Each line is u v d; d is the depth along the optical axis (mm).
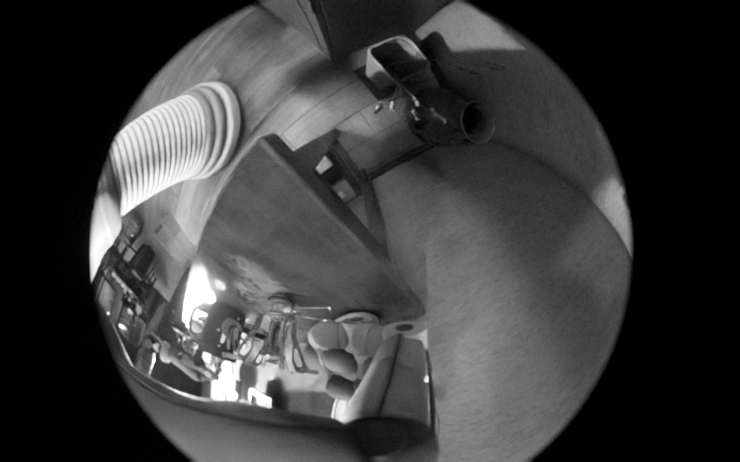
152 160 148
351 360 112
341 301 207
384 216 541
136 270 625
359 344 94
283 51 283
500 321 188
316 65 388
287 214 109
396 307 234
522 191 269
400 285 193
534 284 173
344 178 630
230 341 191
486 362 164
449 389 170
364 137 695
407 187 569
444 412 146
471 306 236
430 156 622
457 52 189
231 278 162
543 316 135
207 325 178
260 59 280
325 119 610
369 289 188
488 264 256
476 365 171
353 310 230
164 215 750
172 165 266
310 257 143
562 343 82
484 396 129
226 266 145
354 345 99
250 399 288
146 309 1317
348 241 132
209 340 162
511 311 183
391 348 60
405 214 485
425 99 336
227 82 310
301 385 312
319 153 246
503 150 376
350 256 145
